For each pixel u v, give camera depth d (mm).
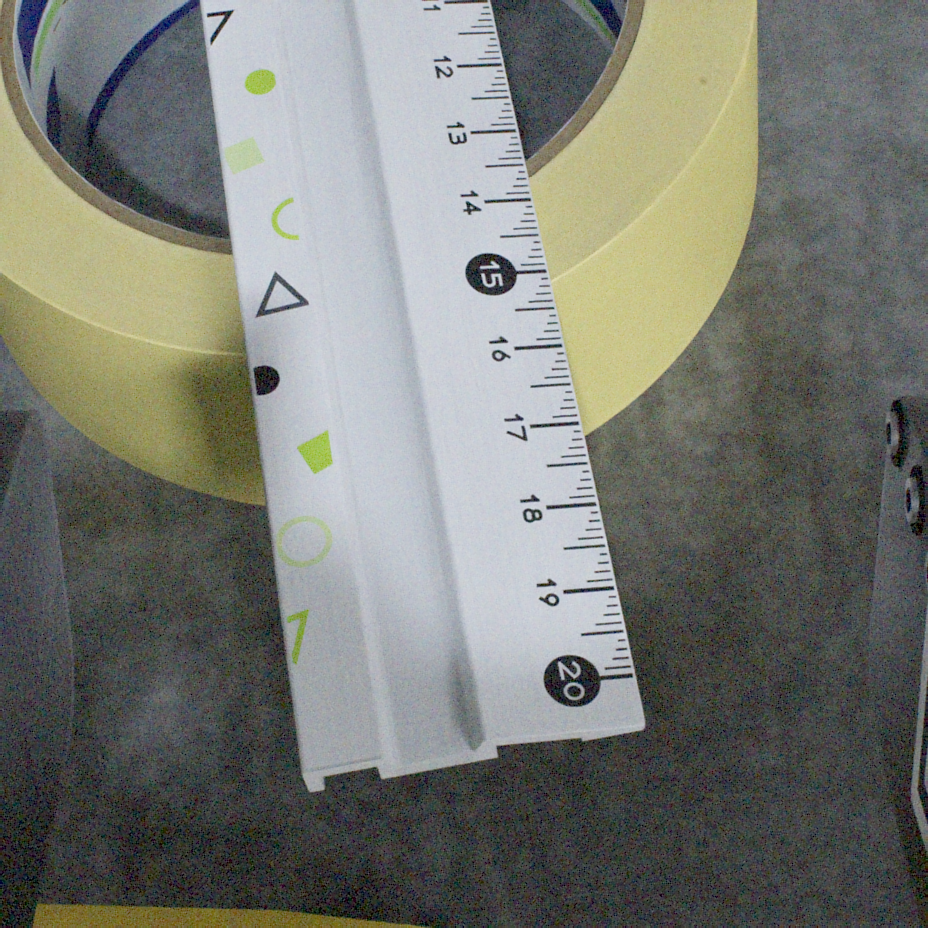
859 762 271
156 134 328
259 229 267
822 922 262
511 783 275
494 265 264
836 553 284
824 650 278
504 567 244
